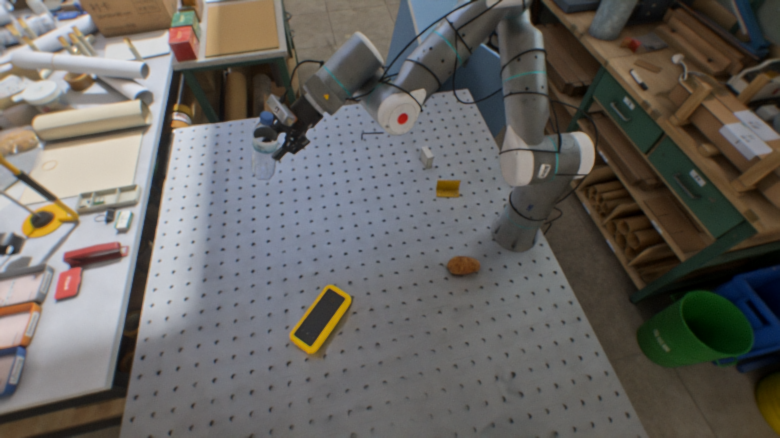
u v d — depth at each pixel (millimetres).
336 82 835
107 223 1221
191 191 1306
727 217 1295
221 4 2019
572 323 1037
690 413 1571
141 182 1322
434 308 1062
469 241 1190
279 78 2374
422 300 1075
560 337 1015
